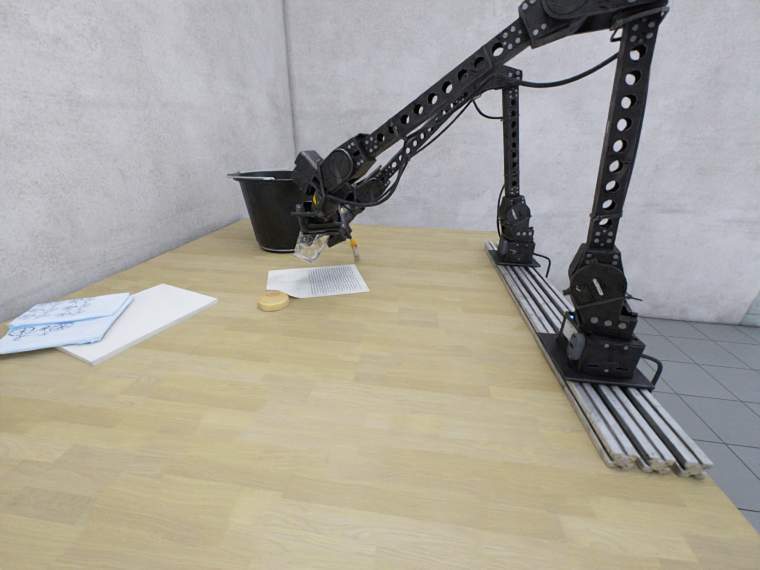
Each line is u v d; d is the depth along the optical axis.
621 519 0.353
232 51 1.466
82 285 0.900
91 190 0.903
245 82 1.586
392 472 0.398
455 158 2.098
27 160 0.753
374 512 0.354
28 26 0.733
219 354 0.606
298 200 1.058
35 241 0.782
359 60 1.952
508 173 0.923
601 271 0.472
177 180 1.210
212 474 0.390
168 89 1.134
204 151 1.341
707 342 2.067
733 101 1.756
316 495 0.370
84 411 0.474
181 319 0.709
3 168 0.711
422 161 2.138
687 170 1.925
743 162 1.864
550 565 0.313
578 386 0.503
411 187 2.219
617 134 0.425
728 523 0.351
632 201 2.041
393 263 1.078
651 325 2.249
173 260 1.060
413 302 0.820
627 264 2.209
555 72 1.826
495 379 0.559
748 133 1.804
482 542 0.330
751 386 1.690
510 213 0.945
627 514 0.358
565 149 1.979
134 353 0.603
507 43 0.436
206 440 0.434
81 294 0.821
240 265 1.031
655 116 1.839
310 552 0.319
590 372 0.520
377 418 0.475
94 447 0.420
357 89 2.019
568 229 2.174
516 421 0.475
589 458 0.421
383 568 0.308
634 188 2.009
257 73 1.685
